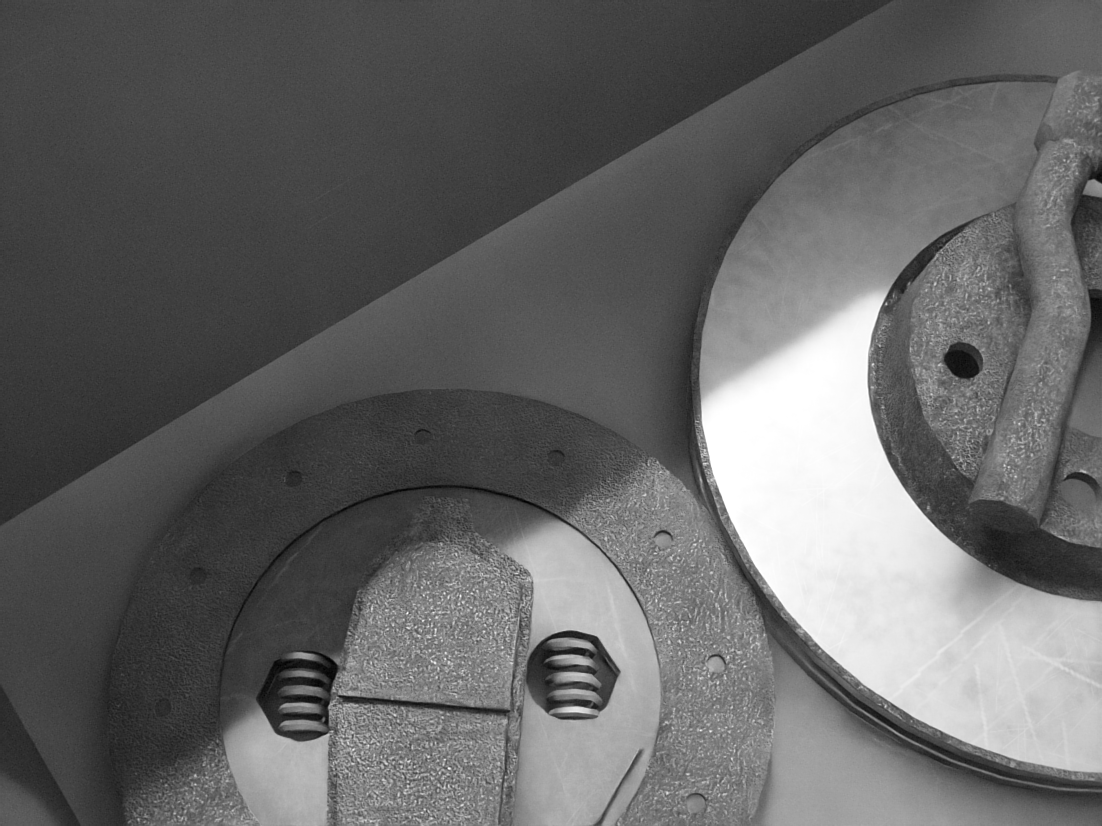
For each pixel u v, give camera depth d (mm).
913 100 649
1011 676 537
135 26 441
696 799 527
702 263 641
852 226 620
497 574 532
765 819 539
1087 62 691
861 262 613
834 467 573
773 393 586
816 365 592
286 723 531
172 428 602
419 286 633
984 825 538
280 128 514
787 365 592
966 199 627
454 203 610
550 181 640
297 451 582
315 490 575
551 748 530
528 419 589
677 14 605
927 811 540
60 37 426
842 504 566
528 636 526
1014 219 571
